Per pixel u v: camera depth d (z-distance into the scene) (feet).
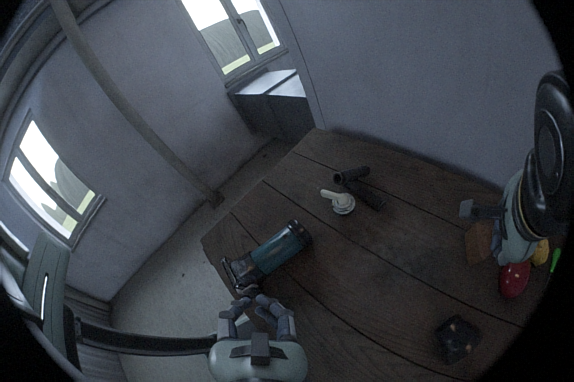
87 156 2.606
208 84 4.276
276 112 3.811
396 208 1.127
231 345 0.282
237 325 1.784
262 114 4.396
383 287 0.785
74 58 1.567
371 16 0.888
